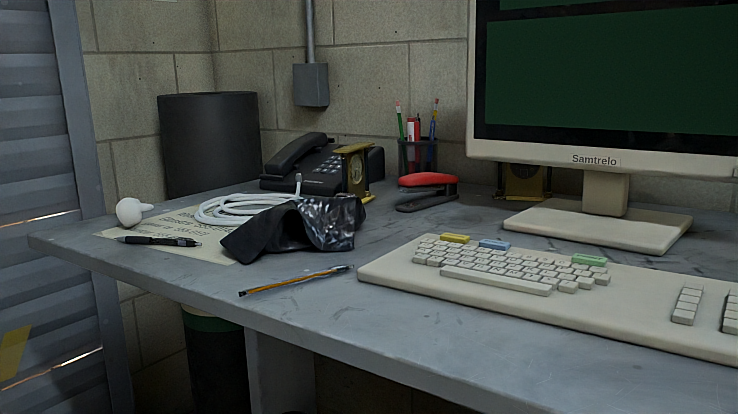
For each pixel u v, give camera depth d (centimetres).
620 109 75.8
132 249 81.0
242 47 149.6
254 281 67.7
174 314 158.6
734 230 81.7
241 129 133.6
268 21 142.1
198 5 152.0
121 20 135.7
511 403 43.4
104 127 135.7
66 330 128.2
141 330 150.8
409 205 97.4
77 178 123.4
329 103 136.2
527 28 81.5
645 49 72.4
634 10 72.3
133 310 148.2
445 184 102.9
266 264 73.3
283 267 72.1
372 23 124.1
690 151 71.6
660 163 74.2
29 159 117.9
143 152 144.7
